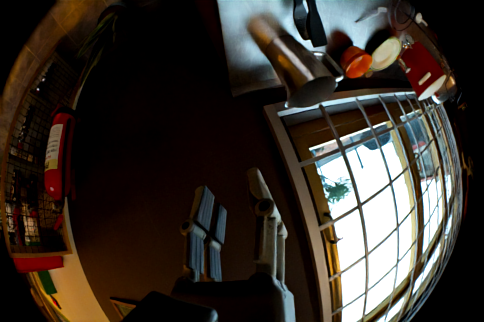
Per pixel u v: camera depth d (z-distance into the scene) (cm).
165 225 37.3
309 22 18.2
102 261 35.3
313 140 49.1
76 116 44.2
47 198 43.6
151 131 43.6
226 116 42.5
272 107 38.6
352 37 25.2
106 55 61.8
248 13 20.1
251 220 36.2
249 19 21.7
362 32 22.1
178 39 54.4
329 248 40.8
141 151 42.4
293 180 34.3
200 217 13.7
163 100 45.8
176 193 38.9
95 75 58.2
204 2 29.4
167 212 38.0
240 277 33.0
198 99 44.5
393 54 25.5
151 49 54.9
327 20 21.0
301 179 34.2
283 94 42.9
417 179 39.0
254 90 42.3
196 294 7.5
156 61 51.6
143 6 46.9
